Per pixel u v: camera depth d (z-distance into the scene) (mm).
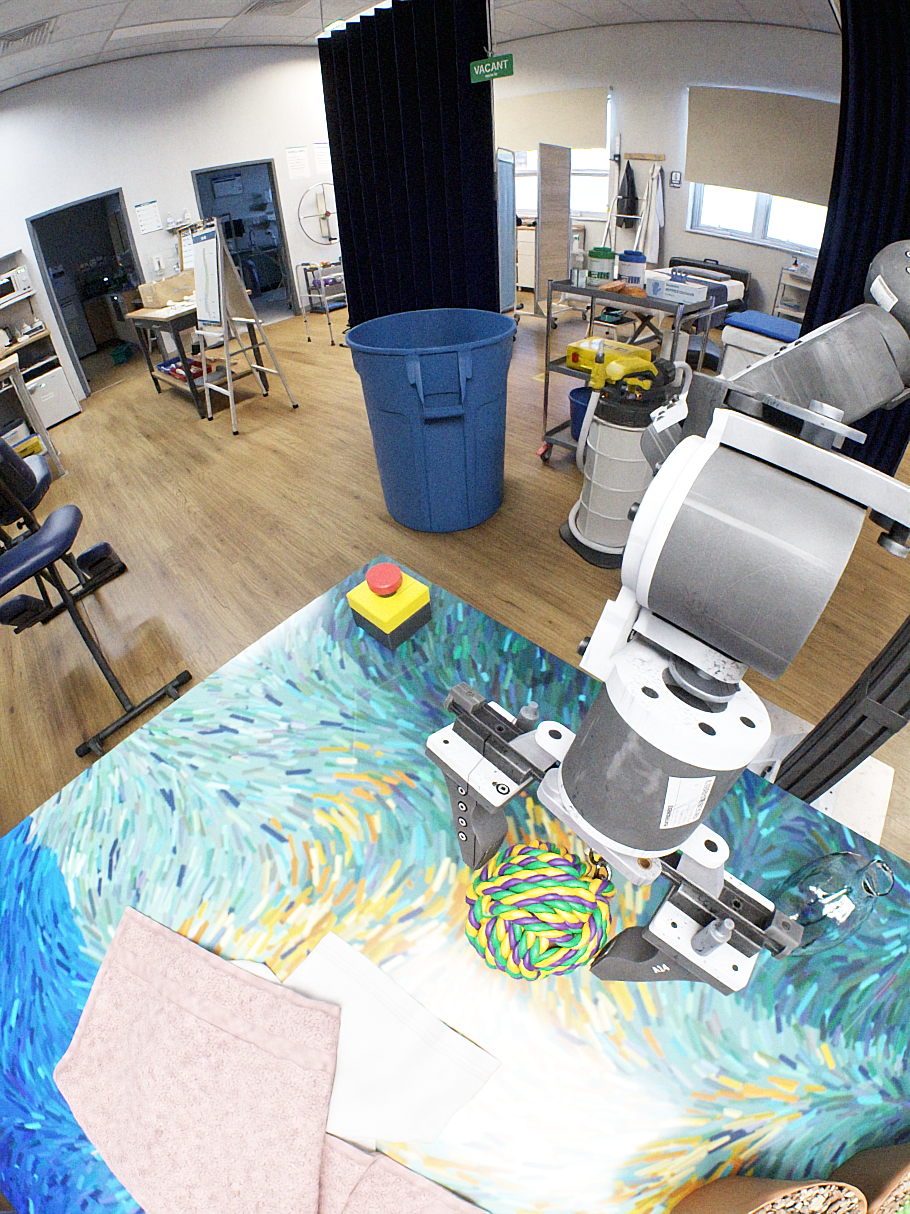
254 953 314
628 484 1575
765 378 273
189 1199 126
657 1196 152
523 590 1700
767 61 2392
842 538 89
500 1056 257
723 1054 232
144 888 346
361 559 1869
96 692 1432
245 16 2295
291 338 4652
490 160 1508
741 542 101
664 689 137
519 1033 269
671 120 3504
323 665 535
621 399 1424
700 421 166
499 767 194
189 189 3748
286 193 4525
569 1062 249
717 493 106
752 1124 181
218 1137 178
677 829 133
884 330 224
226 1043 241
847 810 613
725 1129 185
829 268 944
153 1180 130
